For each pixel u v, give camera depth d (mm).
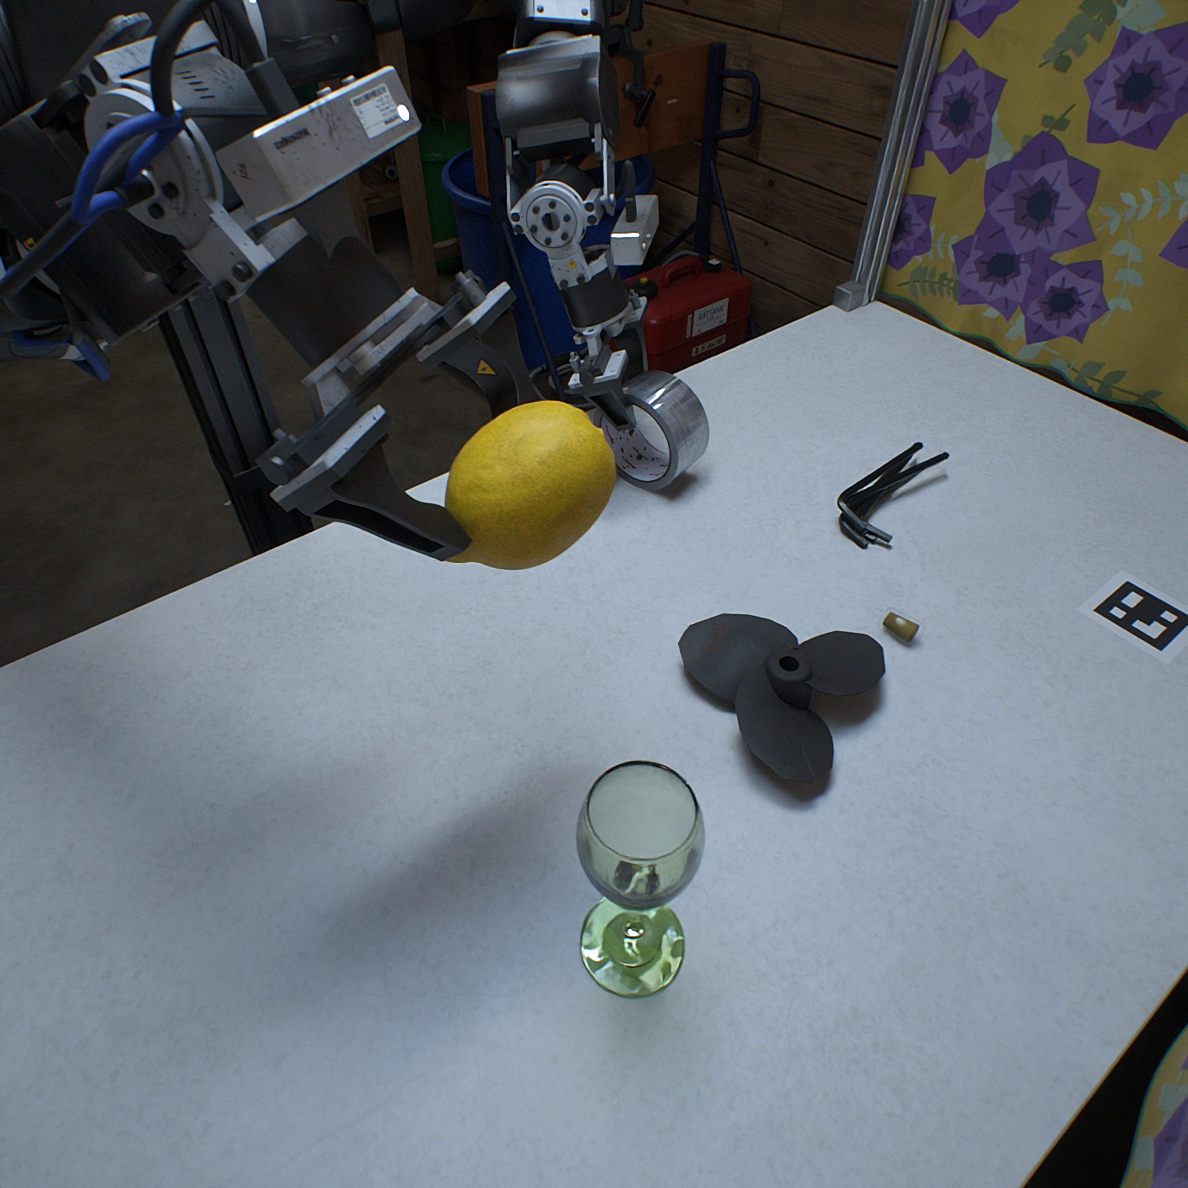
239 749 617
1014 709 642
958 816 577
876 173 1006
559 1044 476
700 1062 469
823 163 1980
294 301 349
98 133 317
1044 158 894
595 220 670
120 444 2230
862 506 788
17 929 523
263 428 821
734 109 2117
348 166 314
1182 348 881
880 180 1007
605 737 624
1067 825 572
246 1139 443
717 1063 469
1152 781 597
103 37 315
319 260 345
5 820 576
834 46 1828
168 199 326
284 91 302
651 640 692
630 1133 445
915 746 618
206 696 652
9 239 402
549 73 662
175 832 570
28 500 2063
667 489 834
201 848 561
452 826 572
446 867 551
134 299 382
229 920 527
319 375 354
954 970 504
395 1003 492
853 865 552
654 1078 464
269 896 538
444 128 2680
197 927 524
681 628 701
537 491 376
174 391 2414
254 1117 451
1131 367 913
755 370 993
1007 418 921
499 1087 461
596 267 702
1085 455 873
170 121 300
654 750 616
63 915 529
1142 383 920
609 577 745
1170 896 537
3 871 550
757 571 750
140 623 706
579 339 746
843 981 500
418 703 647
